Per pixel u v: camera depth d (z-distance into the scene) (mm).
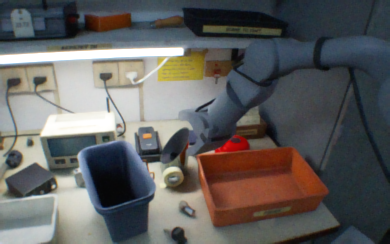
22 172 672
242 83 478
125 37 650
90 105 950
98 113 812
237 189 742
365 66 319
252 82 456
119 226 538
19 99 864
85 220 611
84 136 721
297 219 662
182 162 745
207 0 872
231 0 892
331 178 788
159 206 674
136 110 1010
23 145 835
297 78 846
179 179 734
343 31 634
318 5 710
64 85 887
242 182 768
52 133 697
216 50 973
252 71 441
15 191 625
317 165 779
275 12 930
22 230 559
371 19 550
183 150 726
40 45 564
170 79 981
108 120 777
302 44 380
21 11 551
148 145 830
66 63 852
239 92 487
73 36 635
